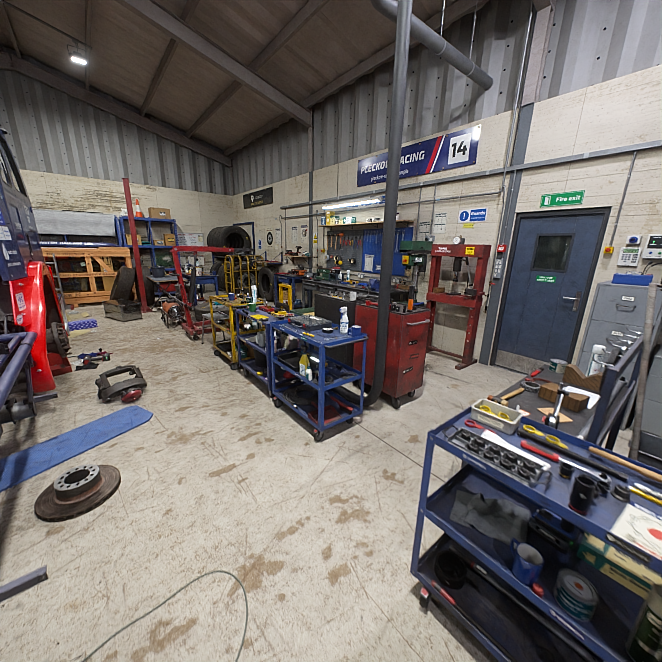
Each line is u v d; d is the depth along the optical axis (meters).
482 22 3.735
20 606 1.330
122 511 1.811
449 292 4.540
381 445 2.472
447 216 4.379
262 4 4.336
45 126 7.233
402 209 4.969
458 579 1.273
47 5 5.212
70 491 1.806
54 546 1.594
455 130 4.104
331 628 1.278
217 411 2.919
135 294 8.084
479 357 4.316
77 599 1.360
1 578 1.438
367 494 1.977
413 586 1.444
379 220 5.105
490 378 3.818
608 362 1.319
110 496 1.908
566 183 3.269
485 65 3.734
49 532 1.670
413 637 1.254
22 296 2.360
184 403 3.052
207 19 4.788
